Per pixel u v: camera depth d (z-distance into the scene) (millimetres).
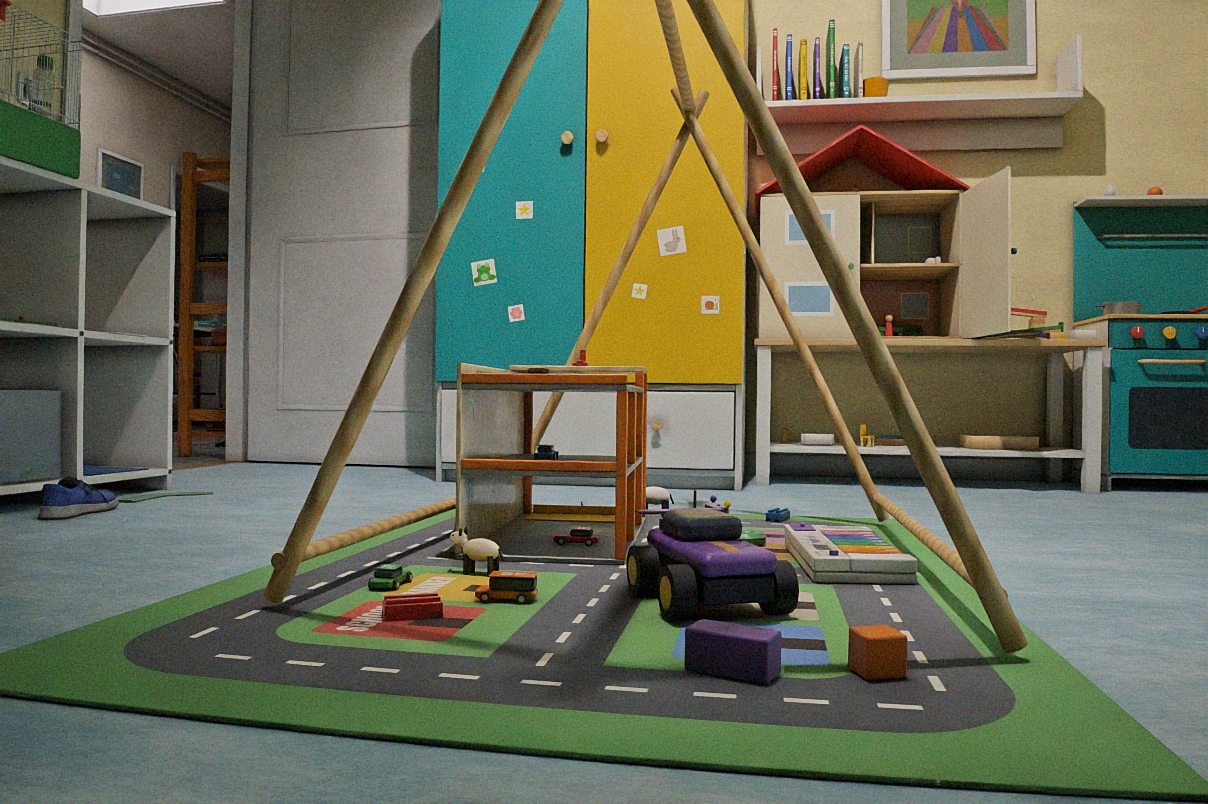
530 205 2458
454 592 1071
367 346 3043
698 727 635
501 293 2474
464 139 2494
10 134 1682
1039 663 791
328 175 3076
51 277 1905
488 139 916
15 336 1881
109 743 593
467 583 1125
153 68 6426
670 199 2385
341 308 3065
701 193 2370
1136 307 2532
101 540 1425
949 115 2747
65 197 1898
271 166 3127
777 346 2586
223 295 8083
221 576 1164
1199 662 806
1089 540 1550
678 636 883
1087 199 2611
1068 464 2736
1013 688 721
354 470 2885
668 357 2387
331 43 3075
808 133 2870
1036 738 611
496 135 920
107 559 1263
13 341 1924
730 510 1955
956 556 984
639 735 619
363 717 644
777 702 689
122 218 2220
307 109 3096
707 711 668
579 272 2432
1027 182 2768
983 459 2785
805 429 2900
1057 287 2753
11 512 1729
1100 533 1635
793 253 2579
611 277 1803
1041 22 2757
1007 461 2771
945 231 2700
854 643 765
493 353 2478
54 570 1173
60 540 1415
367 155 3043
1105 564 1315
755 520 1752
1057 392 2693
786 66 2737
